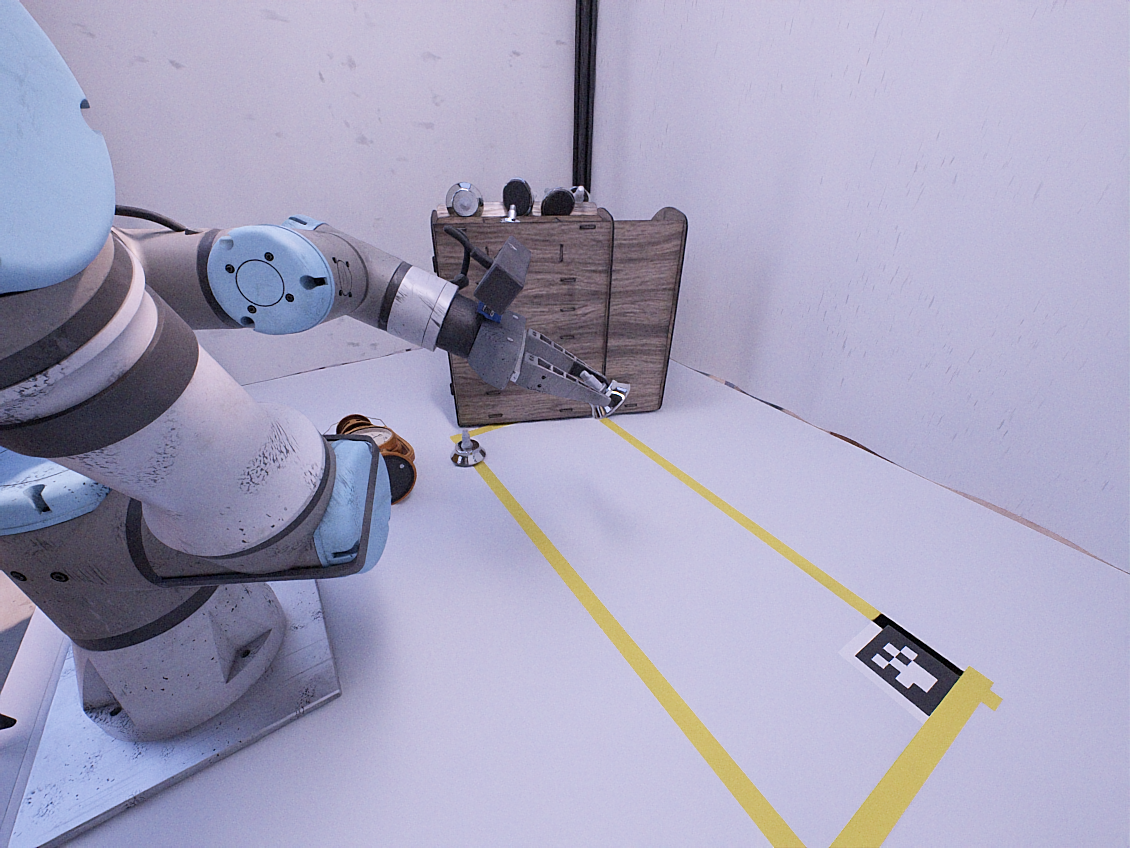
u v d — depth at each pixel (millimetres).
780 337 711
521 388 666
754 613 414
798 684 359
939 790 300
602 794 297
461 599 425
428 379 833
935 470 577
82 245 113
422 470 596
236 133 664
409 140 785
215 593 327
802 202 624
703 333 835
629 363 674
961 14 448
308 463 240
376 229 826
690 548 481
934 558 471
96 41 555
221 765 310
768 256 692
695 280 813
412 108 768
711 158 719
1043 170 430
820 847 275
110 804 284
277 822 284
